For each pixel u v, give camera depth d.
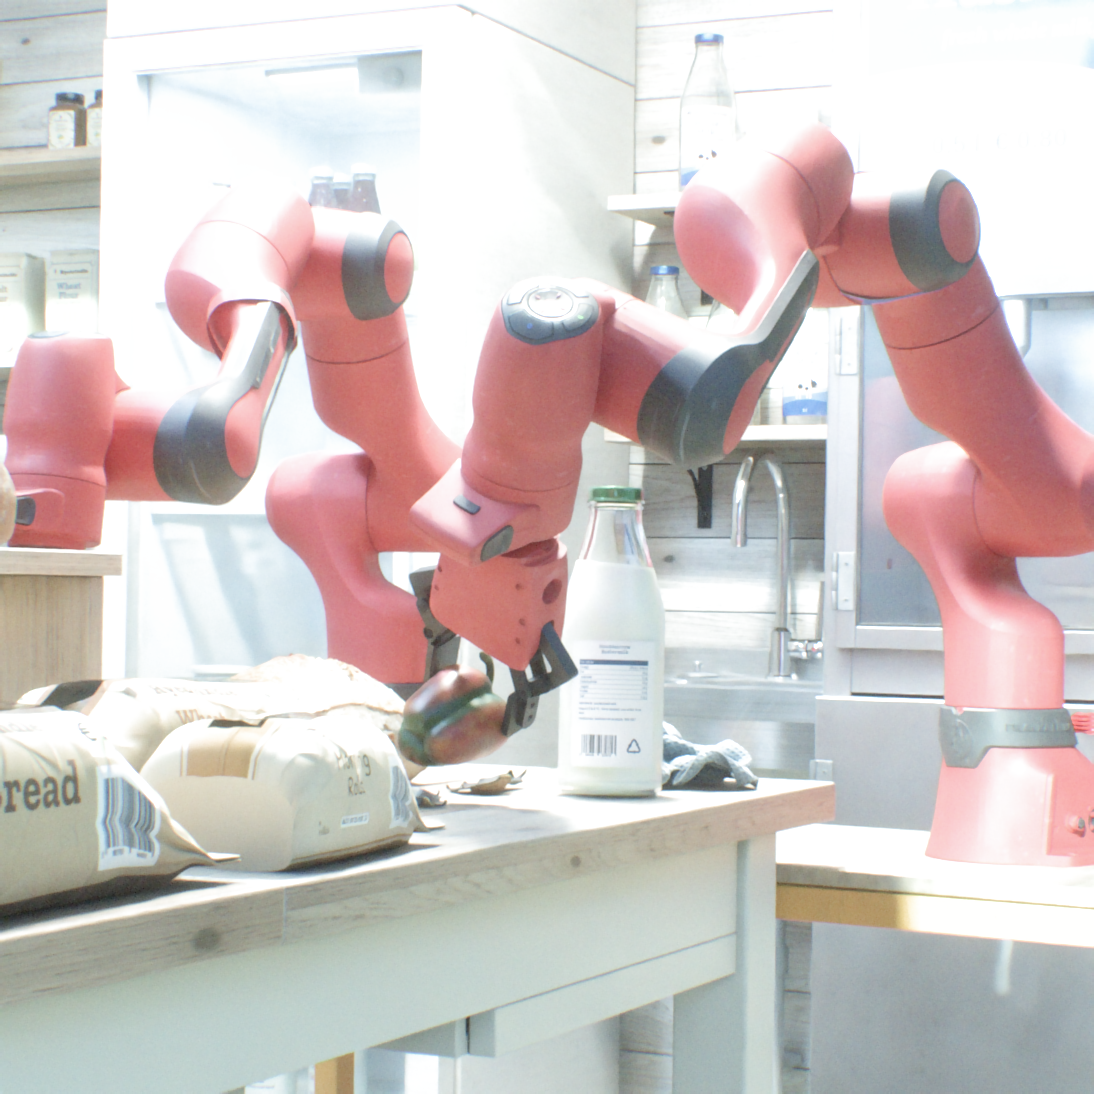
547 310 1.739
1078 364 3.435
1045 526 2.251
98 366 2.053
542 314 1.734
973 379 2.223
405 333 2.581
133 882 1.332
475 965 1.716
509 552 1.830
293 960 1.503
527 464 1.774
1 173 4.494
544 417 1.747
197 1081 1.411
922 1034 3.170
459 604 1.885
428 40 3.519
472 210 3.556
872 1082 3.197
